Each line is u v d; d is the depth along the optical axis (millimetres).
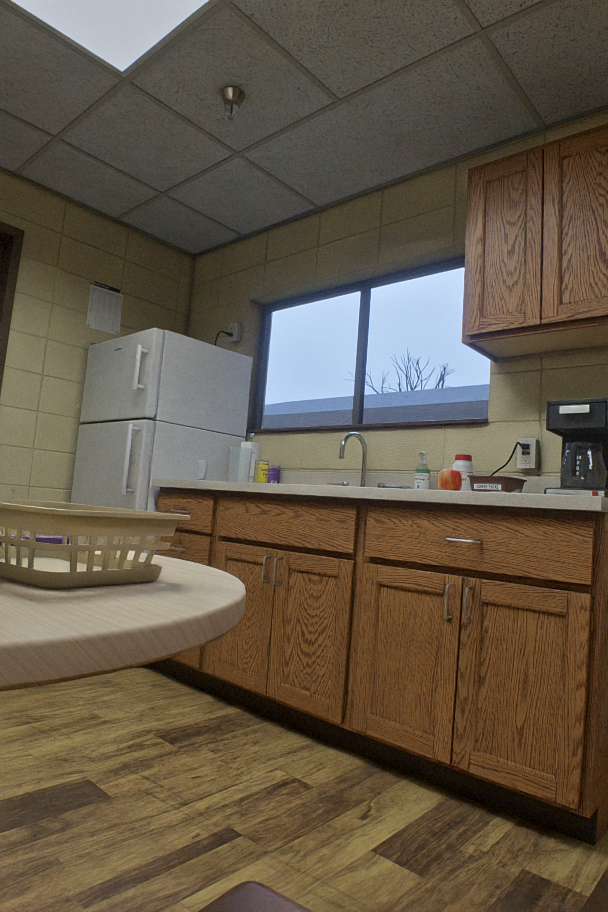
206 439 3029
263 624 2179
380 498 1865
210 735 1997
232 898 510
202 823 1427
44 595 456
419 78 2094
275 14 1853
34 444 3047
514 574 1573
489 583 1617
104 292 3357
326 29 1901
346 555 1988
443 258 2663
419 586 1763
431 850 1378
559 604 1483
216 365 3083
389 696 1791
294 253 3211
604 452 1882
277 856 1312
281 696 2075
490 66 2001
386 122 2362
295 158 2668
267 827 1435
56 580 484
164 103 2340
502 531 1611
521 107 2193
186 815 1459
